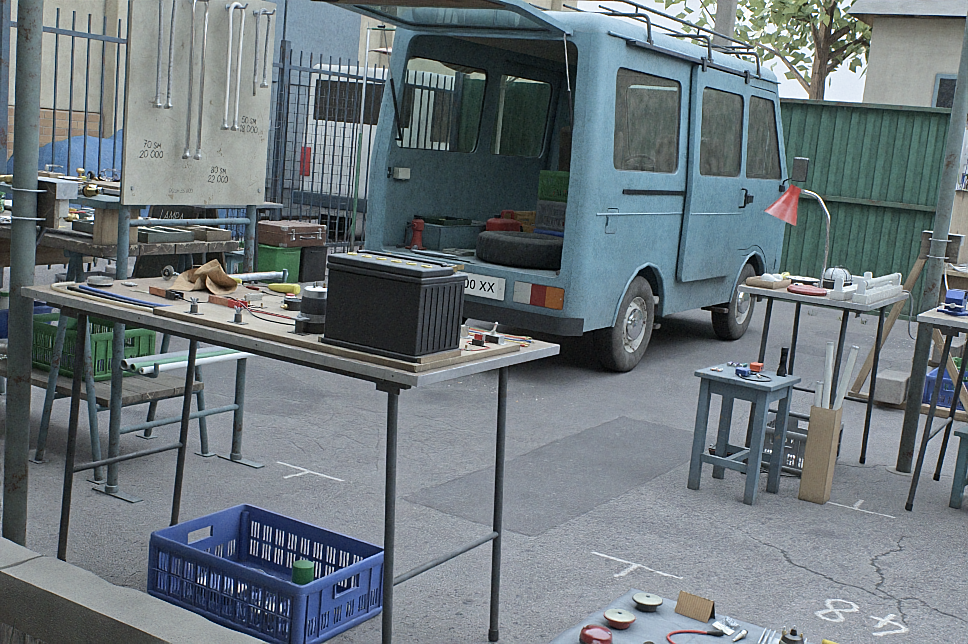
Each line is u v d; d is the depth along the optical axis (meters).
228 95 3.720
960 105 4.613
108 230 3.600
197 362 3.673
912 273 6.083
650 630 3.003
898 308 6.136
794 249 9.907
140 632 2.466
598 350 6.326
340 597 2.786
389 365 2.321
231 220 3.914
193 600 2.830
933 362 7.610
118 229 3.525
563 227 6.656
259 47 3.866
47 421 3.876
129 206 3.519
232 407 4.070
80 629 2.567
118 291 2.935
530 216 7.334
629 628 3.002
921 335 4.768
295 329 2.501
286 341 2.457
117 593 2.634
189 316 2.600
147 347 4.148
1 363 4.112
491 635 2.844
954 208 5.983
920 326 4.771
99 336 3.944
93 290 2.882
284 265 8.656
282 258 8.623
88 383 3.739
